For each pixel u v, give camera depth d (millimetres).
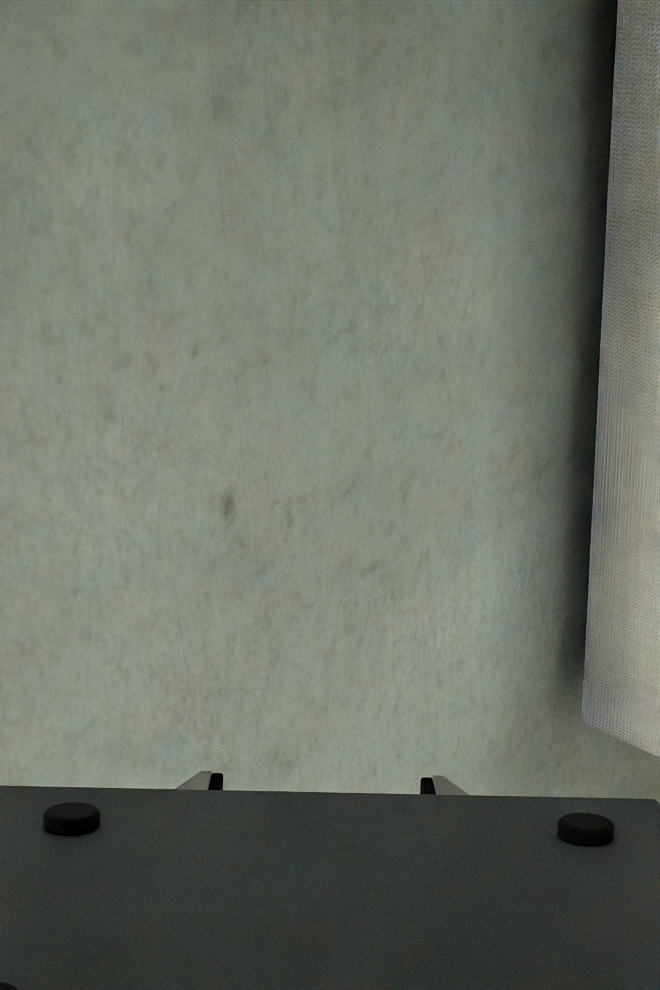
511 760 563
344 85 369
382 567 452
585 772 622
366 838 163
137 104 319
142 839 161
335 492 420
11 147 297
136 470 355
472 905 146
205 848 159
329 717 455
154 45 318
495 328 458
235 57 337
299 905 145
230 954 134
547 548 531
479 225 434
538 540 524
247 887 149
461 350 447
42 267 313
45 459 331
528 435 495
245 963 133
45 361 322
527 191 448
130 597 367
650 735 550
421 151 401
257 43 341
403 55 383
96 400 337
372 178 389
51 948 135
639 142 444
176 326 350
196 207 343
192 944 136
